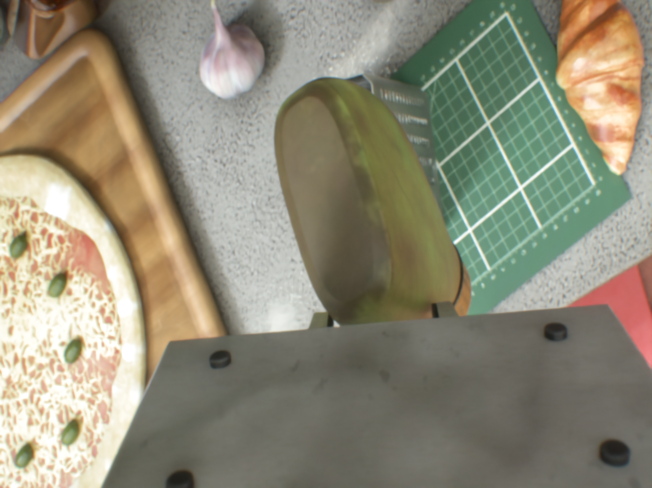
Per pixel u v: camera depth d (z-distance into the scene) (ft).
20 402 2.384
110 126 2.310
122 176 2.305
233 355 0.687
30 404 2.374
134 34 2.356
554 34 2.007
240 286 2.287
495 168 2.054
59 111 2.359
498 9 2.037
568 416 0.549
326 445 0.550
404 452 0.533
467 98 2.068
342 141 0.878
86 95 2.330
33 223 2.354
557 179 2.010
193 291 2.252
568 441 0.524
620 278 4.582
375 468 0.521
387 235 0.866
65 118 2.354
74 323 2.318
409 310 0.923
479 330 0.678
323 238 0.880
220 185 2.293
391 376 0.625
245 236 2.276
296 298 2.238
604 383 0.582
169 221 2.266
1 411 2.407
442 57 2.083
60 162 2.365
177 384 0.652
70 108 2.348
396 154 1.002
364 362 0.650
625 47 1.842
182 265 2.259
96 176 2.330
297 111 0.901
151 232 2.284
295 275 2.236
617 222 1.980
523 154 2.032
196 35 2.297
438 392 0.596
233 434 0.576
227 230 2.292
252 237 2.270
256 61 2.148
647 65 1.946
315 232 0.884
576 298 2.024
